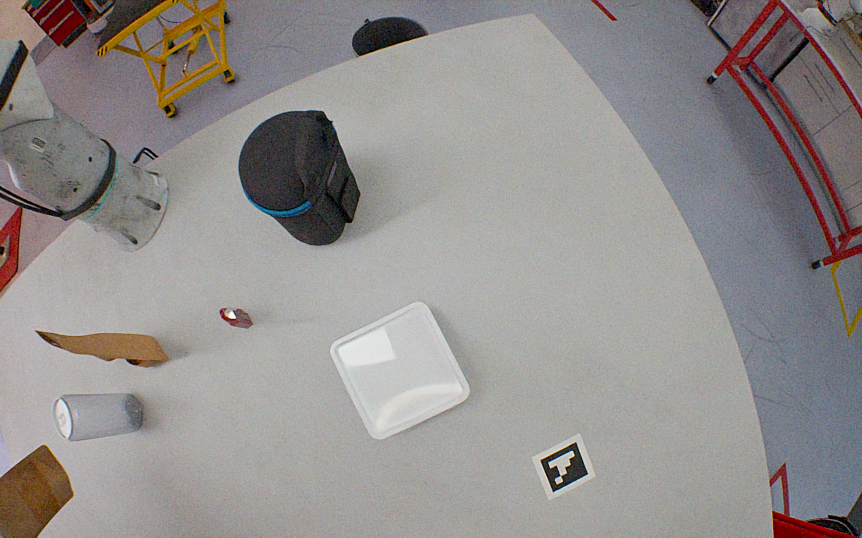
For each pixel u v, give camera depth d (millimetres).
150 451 397
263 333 444
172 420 411
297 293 456
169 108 1356
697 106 1426
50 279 463
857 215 1073
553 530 378
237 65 1492
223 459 401
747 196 1306
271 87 1440
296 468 402
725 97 1457
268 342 441
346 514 387
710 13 1671
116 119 1461
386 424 357
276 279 461
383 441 412
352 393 357
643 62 1485
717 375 421
